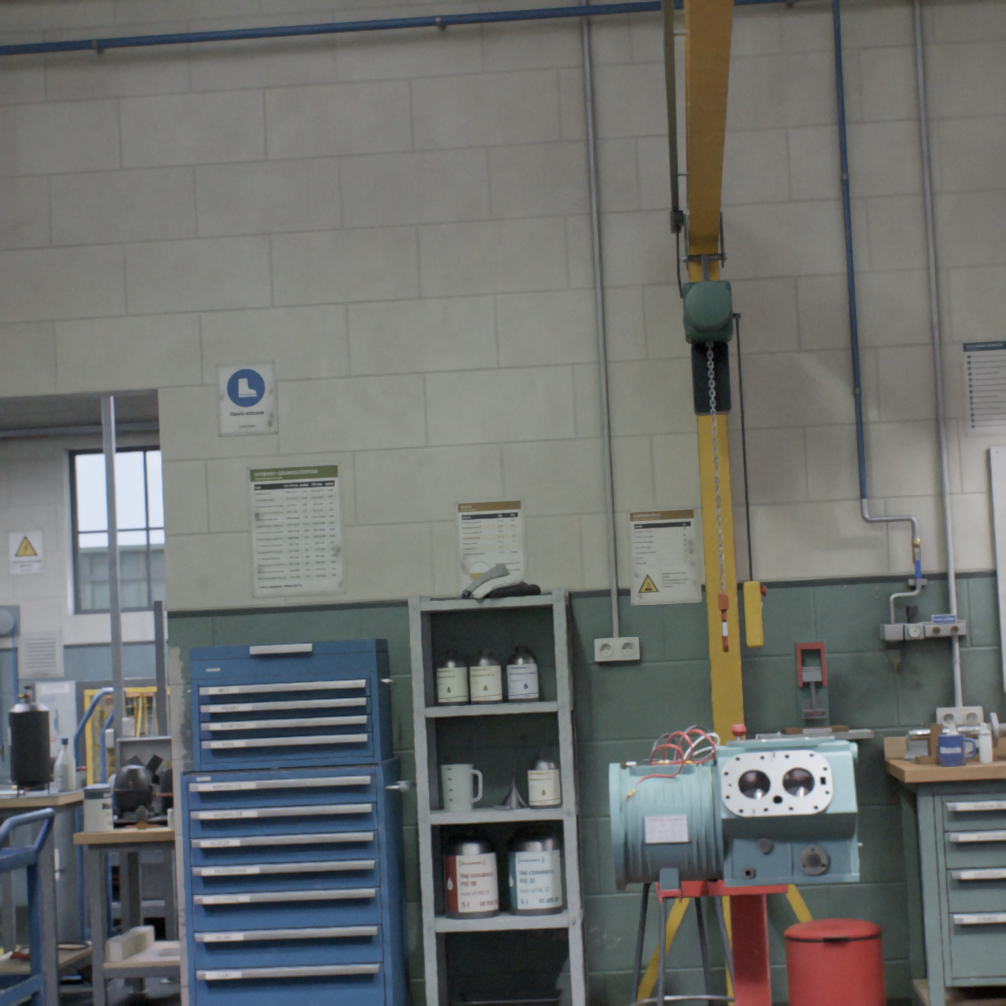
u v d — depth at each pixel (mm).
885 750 7971
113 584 10406
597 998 8020
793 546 8063
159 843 9434
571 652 8073
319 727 7791
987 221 8080
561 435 8145
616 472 8123
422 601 8135
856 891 7977
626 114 8196
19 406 13157
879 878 7974
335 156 8264
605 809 8057
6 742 13048
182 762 8176
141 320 8281
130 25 8348
